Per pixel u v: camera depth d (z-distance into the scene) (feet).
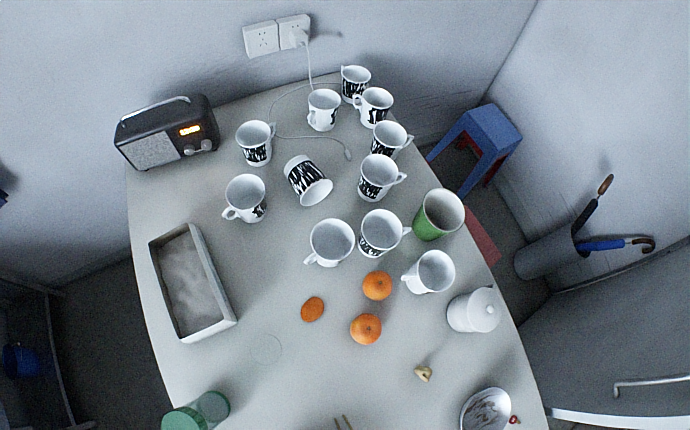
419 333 1.683
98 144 2.117
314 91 2.161
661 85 1.005
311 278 1.836
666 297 0.992
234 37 1.919
